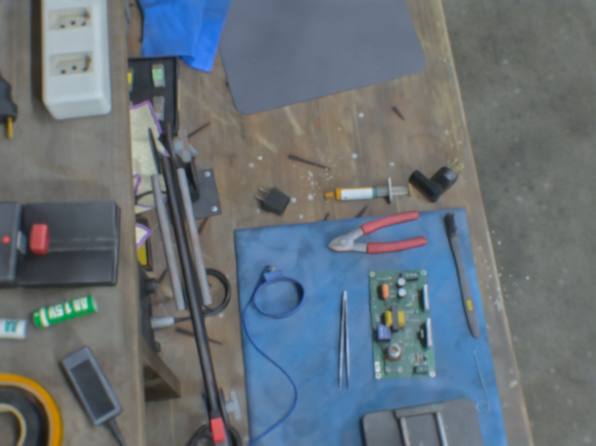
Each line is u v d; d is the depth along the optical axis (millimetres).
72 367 657
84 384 652
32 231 678
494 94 2156
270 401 1051
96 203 701
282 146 1177
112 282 682
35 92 758
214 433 753
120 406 648
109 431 652
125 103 754
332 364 1066
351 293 1099
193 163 1088
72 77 722
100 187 725
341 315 1089
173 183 808
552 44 2206
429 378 1059
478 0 2257
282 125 1188
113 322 683
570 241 2014
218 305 1098
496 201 2053
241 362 1071
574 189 2061
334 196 1139
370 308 1091
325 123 1189
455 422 1027
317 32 1239
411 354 1066
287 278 1092
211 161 1170
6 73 766
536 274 1987
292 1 1258
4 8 790
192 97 1206
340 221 1134
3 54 773
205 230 1134
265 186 1156
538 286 1976
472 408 1032
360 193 1133
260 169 1165
